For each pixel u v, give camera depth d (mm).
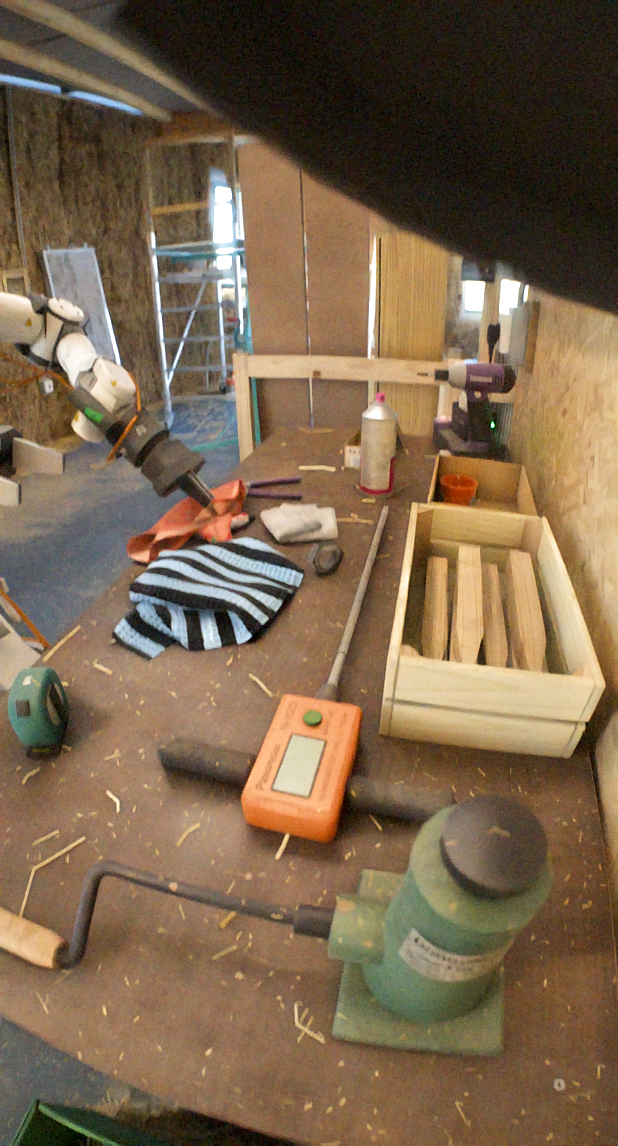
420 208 86
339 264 1167
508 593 598
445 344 6730
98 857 354
